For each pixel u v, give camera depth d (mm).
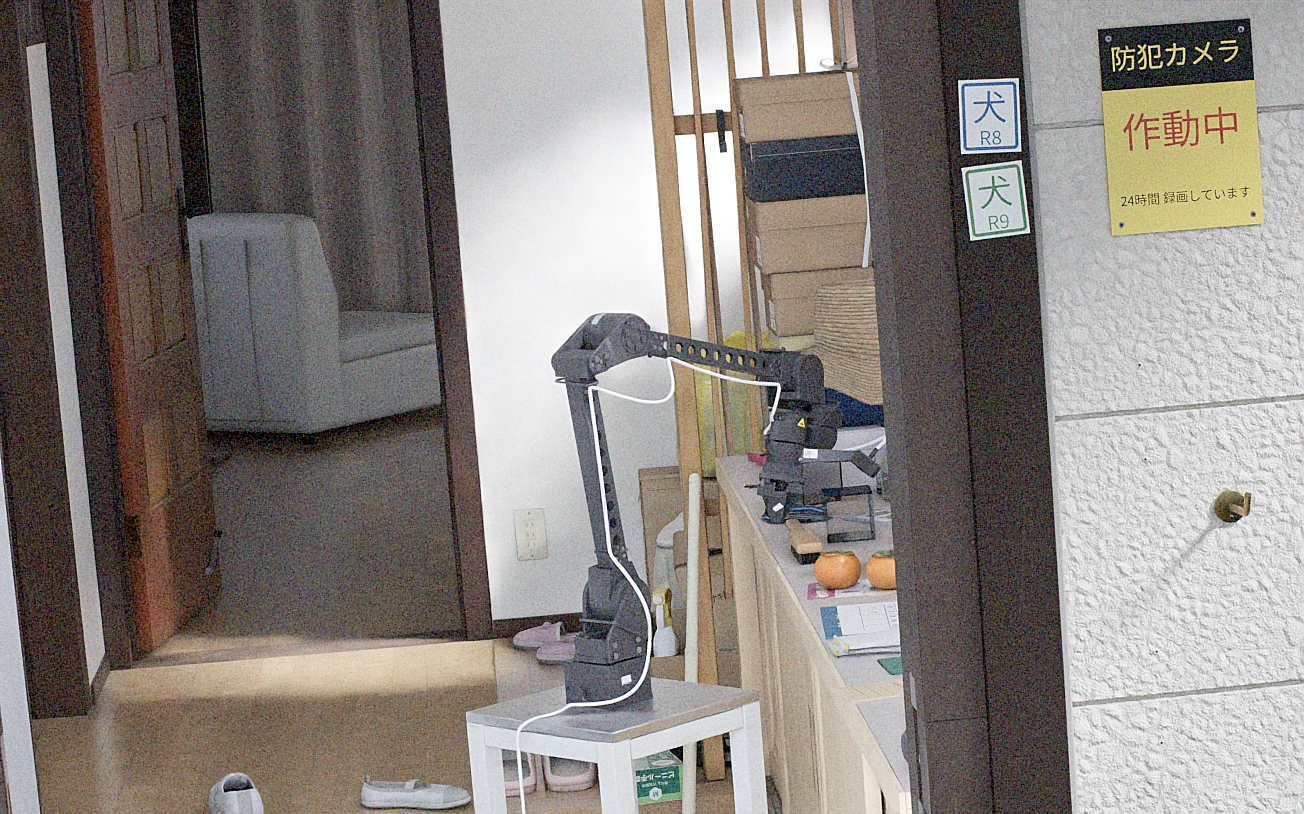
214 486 11295
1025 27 2775
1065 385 2813
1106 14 2780
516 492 8447
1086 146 2792
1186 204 2799
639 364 8428
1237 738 2854
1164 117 2790
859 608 5179
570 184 8370
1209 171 2797
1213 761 2855
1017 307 2793
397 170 13091
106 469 8375
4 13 7750
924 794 2883
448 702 7803
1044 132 2789
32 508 7879
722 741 6885
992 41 2768
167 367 8915
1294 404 2825
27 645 7917
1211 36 2785
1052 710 2832
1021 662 2826
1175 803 2857
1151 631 2839
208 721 7788
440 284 8369
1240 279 2811
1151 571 2834
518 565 8467
